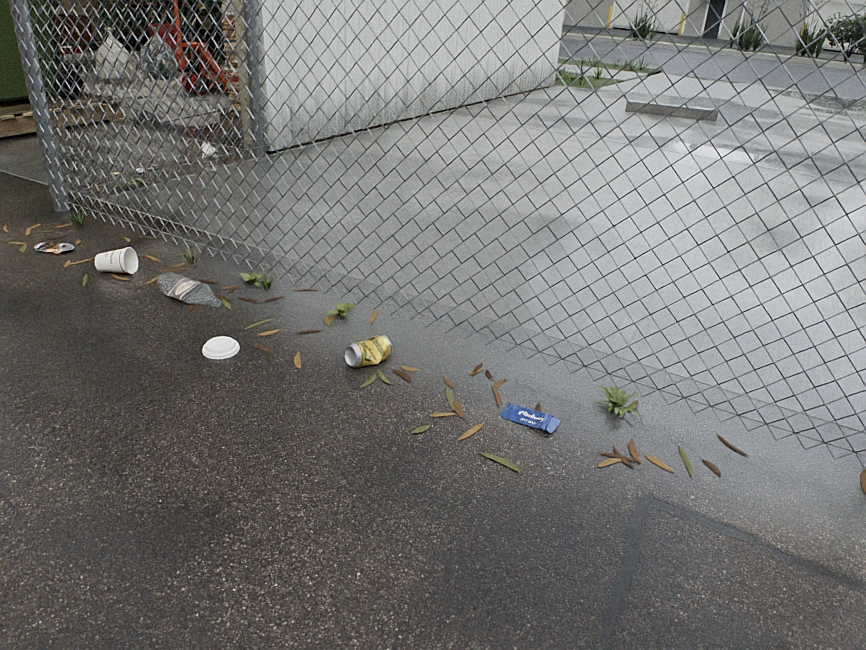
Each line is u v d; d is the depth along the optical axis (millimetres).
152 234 2293
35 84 2237
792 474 1269
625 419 1416
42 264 2006
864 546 1096
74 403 1355
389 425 1352
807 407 1495
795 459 1313
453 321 1649
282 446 1270
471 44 5167
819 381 1607
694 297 2044
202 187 2856
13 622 876
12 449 1208
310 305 1842
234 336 1656
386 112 4373
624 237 2540
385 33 4085
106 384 1426
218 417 1342
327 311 1813
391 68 4280
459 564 1027
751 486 1231
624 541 1089
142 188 2815
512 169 3458
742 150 4406
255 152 3409
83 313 1724
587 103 6052
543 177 3339
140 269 2008
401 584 986
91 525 1052
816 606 977
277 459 1234
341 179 3088
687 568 1040
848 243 2658
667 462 1287
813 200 3278
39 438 1243
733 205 3078
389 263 2158
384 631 909
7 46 3574
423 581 993
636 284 2113
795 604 980
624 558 1054
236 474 1188
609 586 1001
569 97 6373
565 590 990
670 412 1449
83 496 1110
